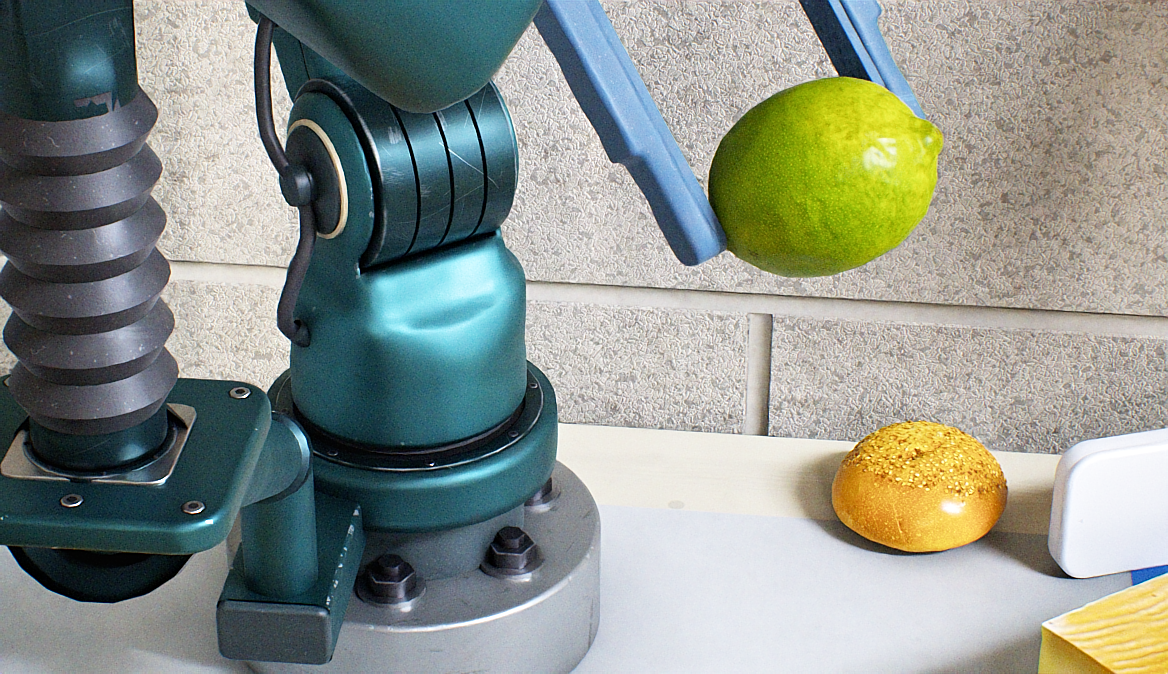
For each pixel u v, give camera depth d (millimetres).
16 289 516
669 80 1116
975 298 1145
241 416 554
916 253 1139
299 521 894
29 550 557
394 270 942
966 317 1154
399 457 966
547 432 984
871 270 1146
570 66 745
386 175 909
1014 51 1089
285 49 949
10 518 521
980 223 1128
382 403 951
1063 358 1153
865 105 731
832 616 1047
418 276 946
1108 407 1162
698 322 1170
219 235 1183
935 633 1036
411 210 919
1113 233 1122
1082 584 1065
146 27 1139
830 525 1105
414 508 957
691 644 1030
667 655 1024
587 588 1008
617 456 1159
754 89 1113
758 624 1042
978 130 1108
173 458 538
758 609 1051
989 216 1126
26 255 508
